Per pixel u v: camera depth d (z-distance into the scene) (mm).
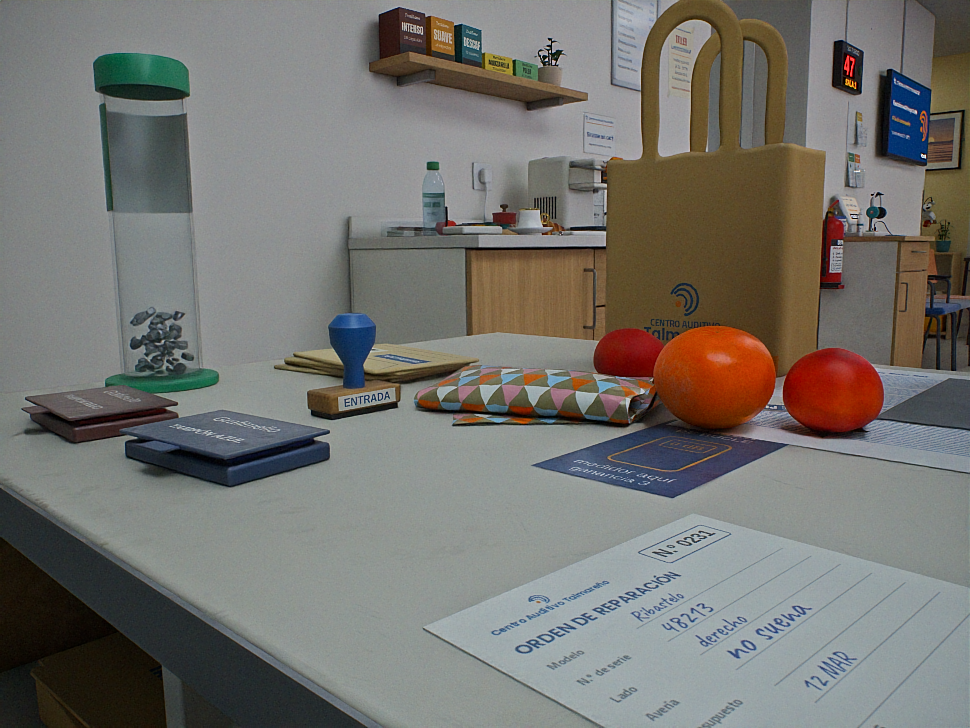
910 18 5564
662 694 200
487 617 243
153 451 422
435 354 747
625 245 774
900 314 4501
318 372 734
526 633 233
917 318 4766
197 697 328
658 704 196
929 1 5634
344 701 203
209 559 294
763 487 374
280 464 406
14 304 1589
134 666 578
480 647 225
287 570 283
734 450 442
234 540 313
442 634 233
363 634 235
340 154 2134
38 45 1576
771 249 672
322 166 2096
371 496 368
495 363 795
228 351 1947
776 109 747
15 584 656
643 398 554
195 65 1817
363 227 2179
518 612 246
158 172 696
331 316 2163
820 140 4559
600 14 2920
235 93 1896
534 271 2026
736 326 704
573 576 273
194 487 385
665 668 212
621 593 259
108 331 1730
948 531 313
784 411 540
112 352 1741
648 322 766
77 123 1644
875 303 4517
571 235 2194
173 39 1774
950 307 5000
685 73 3396
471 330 1881
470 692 203
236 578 276
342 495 370
